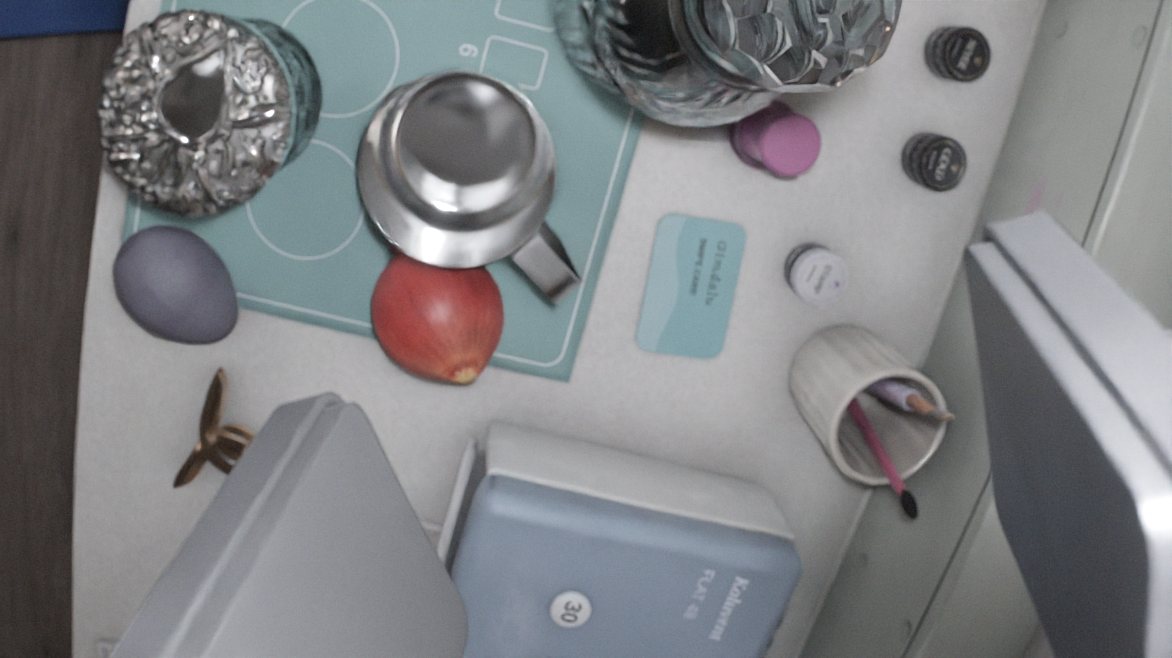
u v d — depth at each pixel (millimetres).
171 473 551
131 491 553
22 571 1387
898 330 572
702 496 542
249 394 540
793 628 640
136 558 569
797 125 454
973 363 523
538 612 489
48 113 1161
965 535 490
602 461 545
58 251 1227
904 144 533
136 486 552
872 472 514
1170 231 434
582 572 484
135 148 389
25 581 1394
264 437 77
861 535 606
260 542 64
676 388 568
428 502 576
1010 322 61
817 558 622
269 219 506
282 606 63
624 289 544
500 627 490
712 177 528
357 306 529
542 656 500
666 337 555
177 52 377
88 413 532
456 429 562
